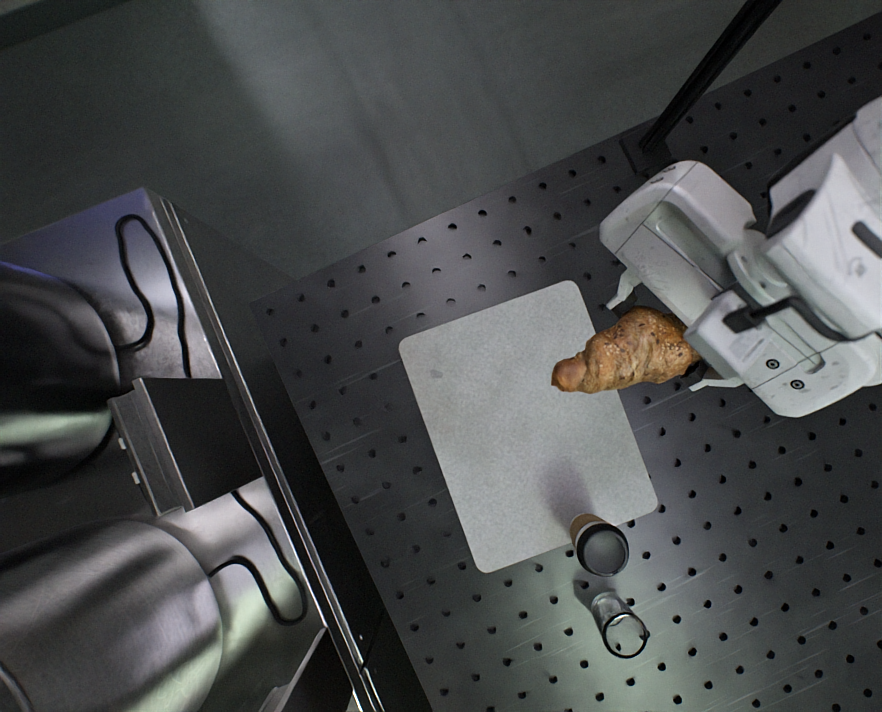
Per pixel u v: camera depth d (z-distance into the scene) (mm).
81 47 1631
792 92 745
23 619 461
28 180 1608
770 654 710
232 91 1625
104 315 733
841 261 223
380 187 1610
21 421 558
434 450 716
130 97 1623
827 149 253
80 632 491
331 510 915
